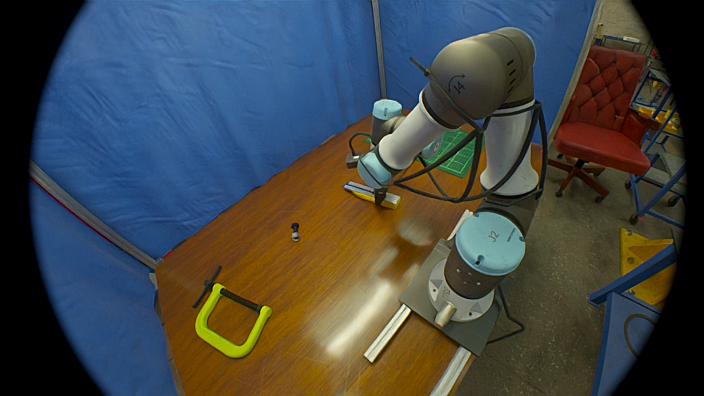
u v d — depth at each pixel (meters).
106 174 0.405
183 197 0.577
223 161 0.645
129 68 0.365
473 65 0.149
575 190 1.415
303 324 0.402
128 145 0.419
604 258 0.991
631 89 1.018
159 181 0.509
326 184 0.723
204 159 0.590
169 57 0.421
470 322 0.335
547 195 1.441
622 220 1.125
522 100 0.211
